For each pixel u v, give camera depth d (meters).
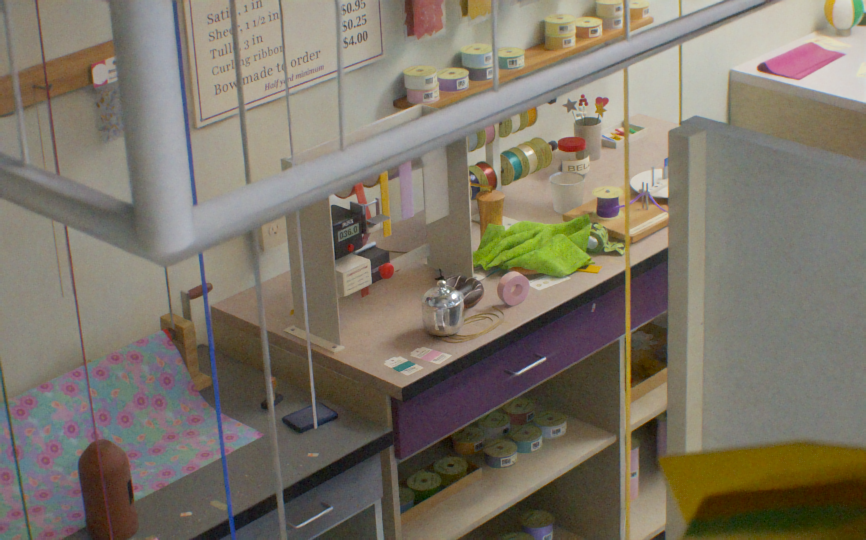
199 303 4.074
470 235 4.089
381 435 3.706
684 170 1.856
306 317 2.454
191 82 3.880
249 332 4.023
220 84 3.935
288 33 4.037
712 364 1.958
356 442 3.684
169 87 0.730
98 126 3.745
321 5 4.085
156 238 0.752
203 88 3.904
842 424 1.859
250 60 3.978
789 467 0.396
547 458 4.332
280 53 4.036
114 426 3.718
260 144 4.081
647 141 4.854
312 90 4.152
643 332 4.830
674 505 2.027
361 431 3.723
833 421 1.866
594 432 4.429
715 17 0.997
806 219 1.805
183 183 0.750
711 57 5.235
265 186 0.793
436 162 3.995
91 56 3.661
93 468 3.329
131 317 3.943
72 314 3.823
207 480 3.578
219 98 3.944
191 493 3.537
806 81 5.191
